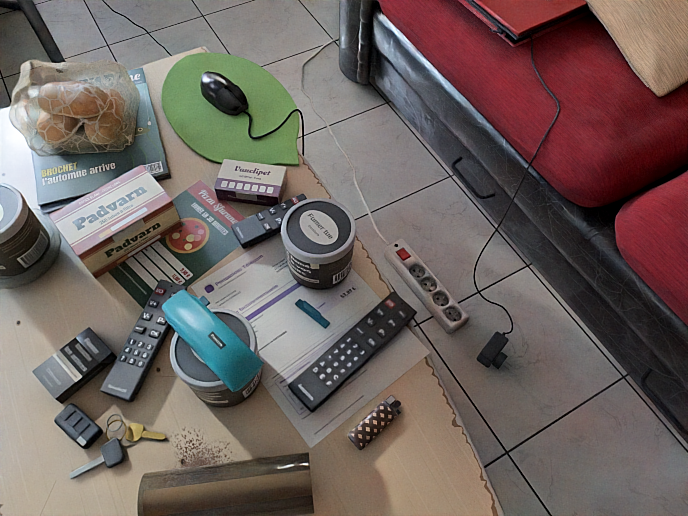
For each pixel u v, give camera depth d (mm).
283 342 763
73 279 810
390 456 685
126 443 688
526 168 1088
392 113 1575
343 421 707
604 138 935
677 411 1030
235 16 1798
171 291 780
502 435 1100
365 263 833
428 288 1245
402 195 1418
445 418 711
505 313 1244
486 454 1080
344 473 674
